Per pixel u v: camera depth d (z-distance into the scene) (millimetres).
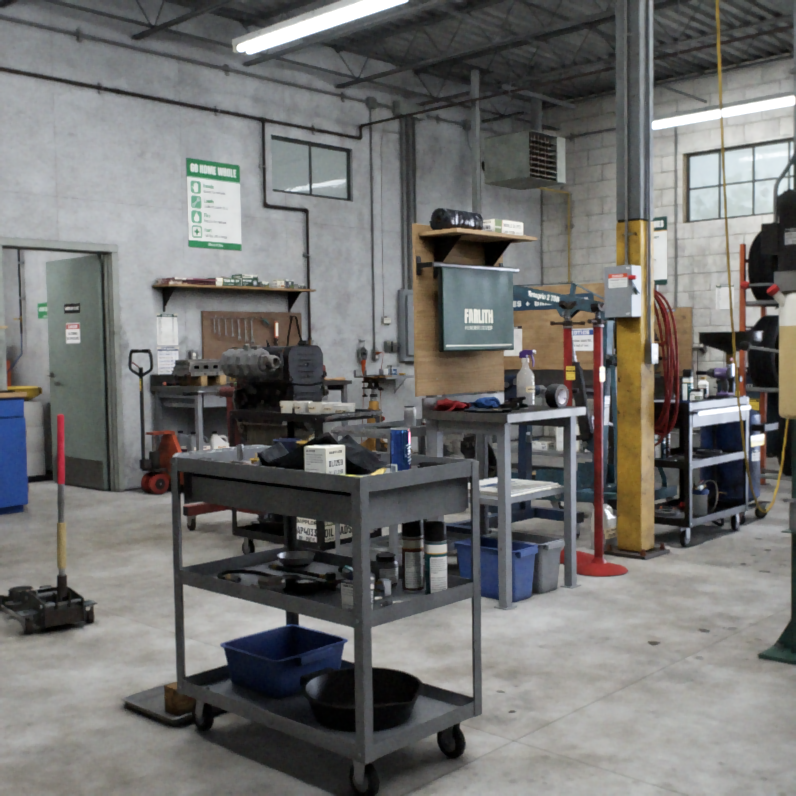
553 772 2871
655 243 12058
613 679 3658
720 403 6171
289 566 3359
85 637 4303
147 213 8891
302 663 3124
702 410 5986
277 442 3357
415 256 4866
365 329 10884
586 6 9289
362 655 2616
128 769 2938
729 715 3288
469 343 5007
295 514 2830
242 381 6526
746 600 4745
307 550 3473
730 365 6854
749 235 11271
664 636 4184
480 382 5253
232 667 3248
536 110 11248
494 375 5337
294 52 10063
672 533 6440
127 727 3266
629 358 5730
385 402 11138
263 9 9232
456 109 11881
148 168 8887
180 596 3172
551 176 11052
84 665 3919
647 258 5709
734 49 10754
